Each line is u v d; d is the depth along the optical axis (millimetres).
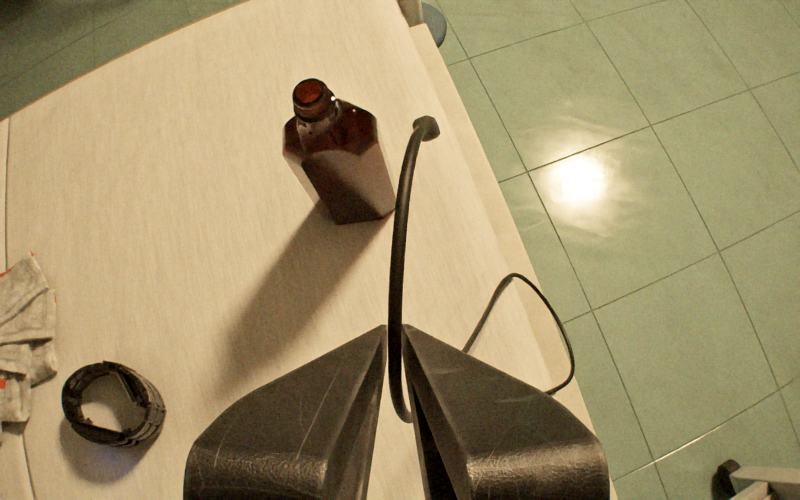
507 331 401
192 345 424
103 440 373
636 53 1137
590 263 1006
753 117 1060
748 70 1098
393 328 132
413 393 125
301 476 68
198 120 491
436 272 421
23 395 417
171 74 513
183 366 419
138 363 424
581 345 962
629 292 980
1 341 416
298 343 416
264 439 74
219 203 460
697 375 916
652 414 907
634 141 1072
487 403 87
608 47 1149
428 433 116
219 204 460
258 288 433
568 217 1038
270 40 510
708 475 857
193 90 503
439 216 434
